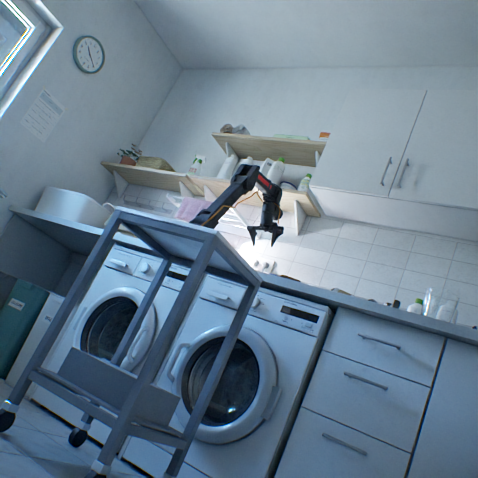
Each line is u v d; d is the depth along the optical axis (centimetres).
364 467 160.1
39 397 232.9
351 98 277.6
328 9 300.1
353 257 263.8
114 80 367.2
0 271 294.5
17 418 187.6
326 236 277.5
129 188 373.8
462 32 275.0
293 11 313.2
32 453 150.4
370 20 294.2
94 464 135.0
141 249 253.5
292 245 284.5
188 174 331.2
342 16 300.4
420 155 239.8
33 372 160.5
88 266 173.6
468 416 154.5
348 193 250.3
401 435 160.0
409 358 170.6
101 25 350.2
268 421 179.7
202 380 223.7
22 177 321.6
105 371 157.6
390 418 163.9
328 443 168.5
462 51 286.3
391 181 239.7
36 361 162.4
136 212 177.0
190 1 344.7
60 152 340.9
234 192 198.1
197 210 282.1
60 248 351.5
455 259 239.4
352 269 260.6
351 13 295.5
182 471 184.8
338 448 166.3
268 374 183.8
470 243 240.8
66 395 150.8
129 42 372.4
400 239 257.1
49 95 327.1
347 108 275.2
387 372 171.9
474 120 236.2
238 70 387.7
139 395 141.2
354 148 259.4
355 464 161.7
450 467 150.0
